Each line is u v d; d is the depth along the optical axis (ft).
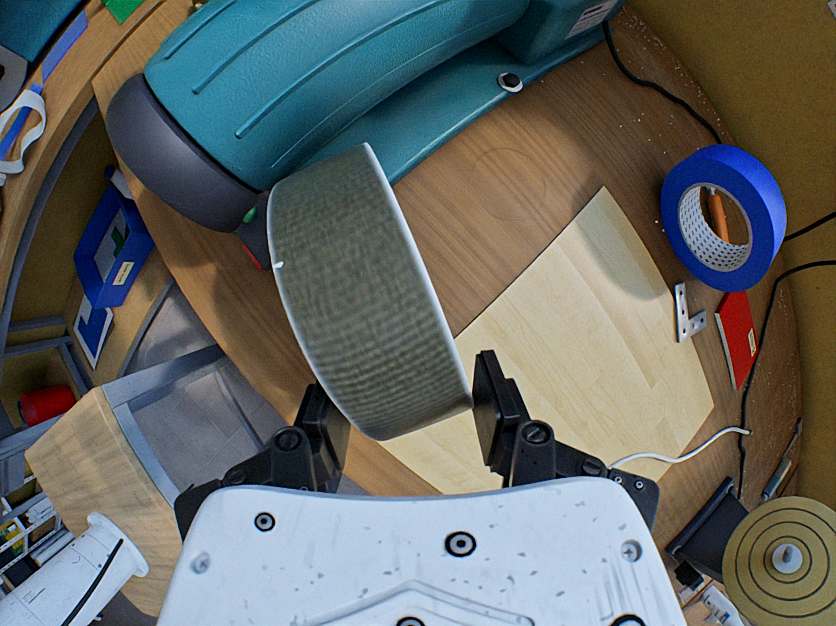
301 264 0.274
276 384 0.710
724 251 0.609
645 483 0.203
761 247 0.406
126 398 0.701
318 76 0.340
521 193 0.725
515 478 0.221
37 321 2.022
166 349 3.428
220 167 0.352
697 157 0.496
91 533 0.460
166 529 0.586
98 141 1.897
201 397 3.493
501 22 0.457
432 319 0.281
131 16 0.570
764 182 0.361
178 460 3.493
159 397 1.947
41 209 0.769
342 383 0.286
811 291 0.729
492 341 0.731
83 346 2.636
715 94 0.749
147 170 0.261
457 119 0.650
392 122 0.642
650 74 0.737
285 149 0.411
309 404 0.298
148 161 0.257
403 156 0.647
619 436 0.772
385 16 0.317
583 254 0.736
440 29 0.386
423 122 0.646
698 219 0.682
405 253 0.274
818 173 0.456
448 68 0.642
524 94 0.715
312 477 0.223
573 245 0.733
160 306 3.397
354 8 0.287
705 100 0.760
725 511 0.747
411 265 0.274
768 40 0.343
